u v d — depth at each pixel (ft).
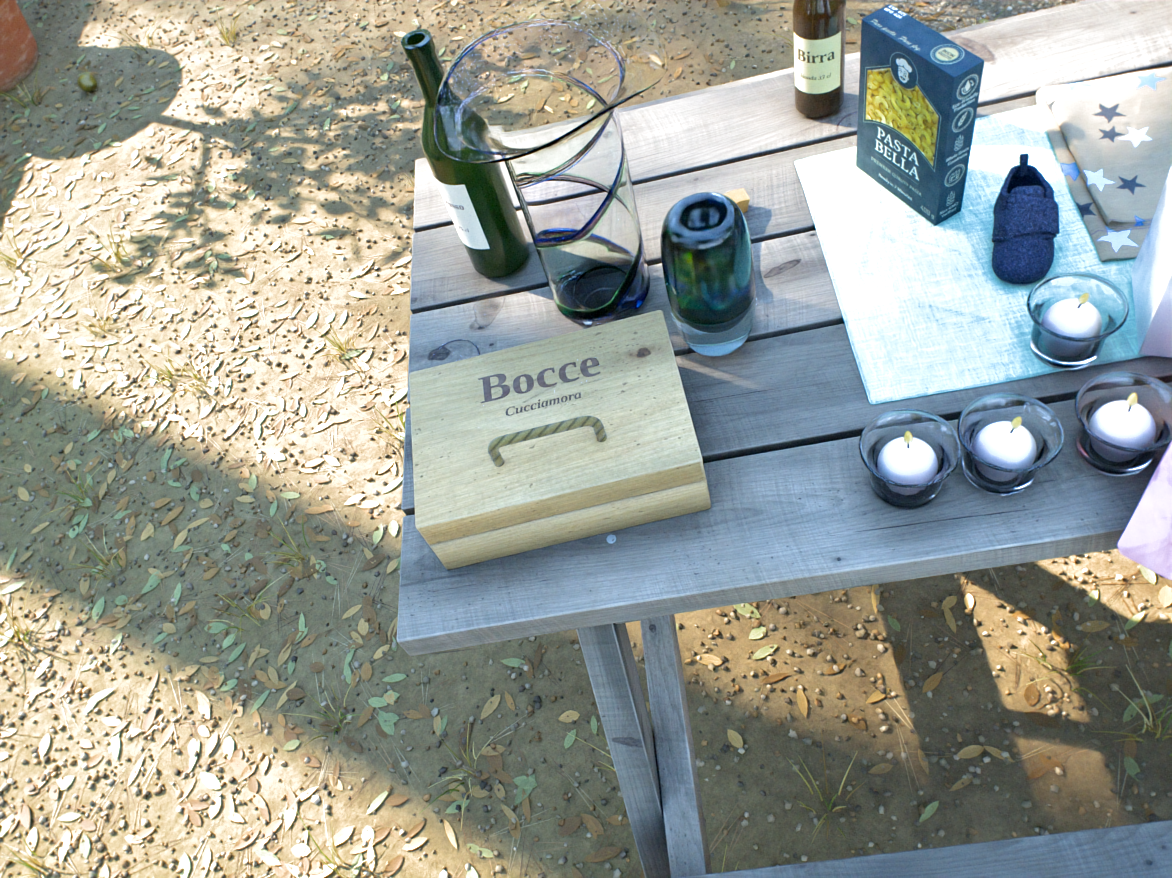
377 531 6.188
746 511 2.964
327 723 5.510
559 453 2.878
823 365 3.216
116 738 5.746
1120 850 3.112
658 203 3.836
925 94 3.112
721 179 3.836
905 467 2.756
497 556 3.042
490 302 3.722
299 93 9.302
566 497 2.818
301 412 6.926
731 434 3.137
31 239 8.838
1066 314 2.913
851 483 2.944
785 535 2.891
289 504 6.476
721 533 2.939
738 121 4.010
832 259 3.469
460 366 3.166
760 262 3.540
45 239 8.813
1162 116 3.456
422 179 4.241
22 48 10.472
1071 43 3.848
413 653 3.048
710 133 4.006
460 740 5.283
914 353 3.163
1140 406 2.710
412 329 3.727
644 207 3.840
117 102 9.881
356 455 6.594
